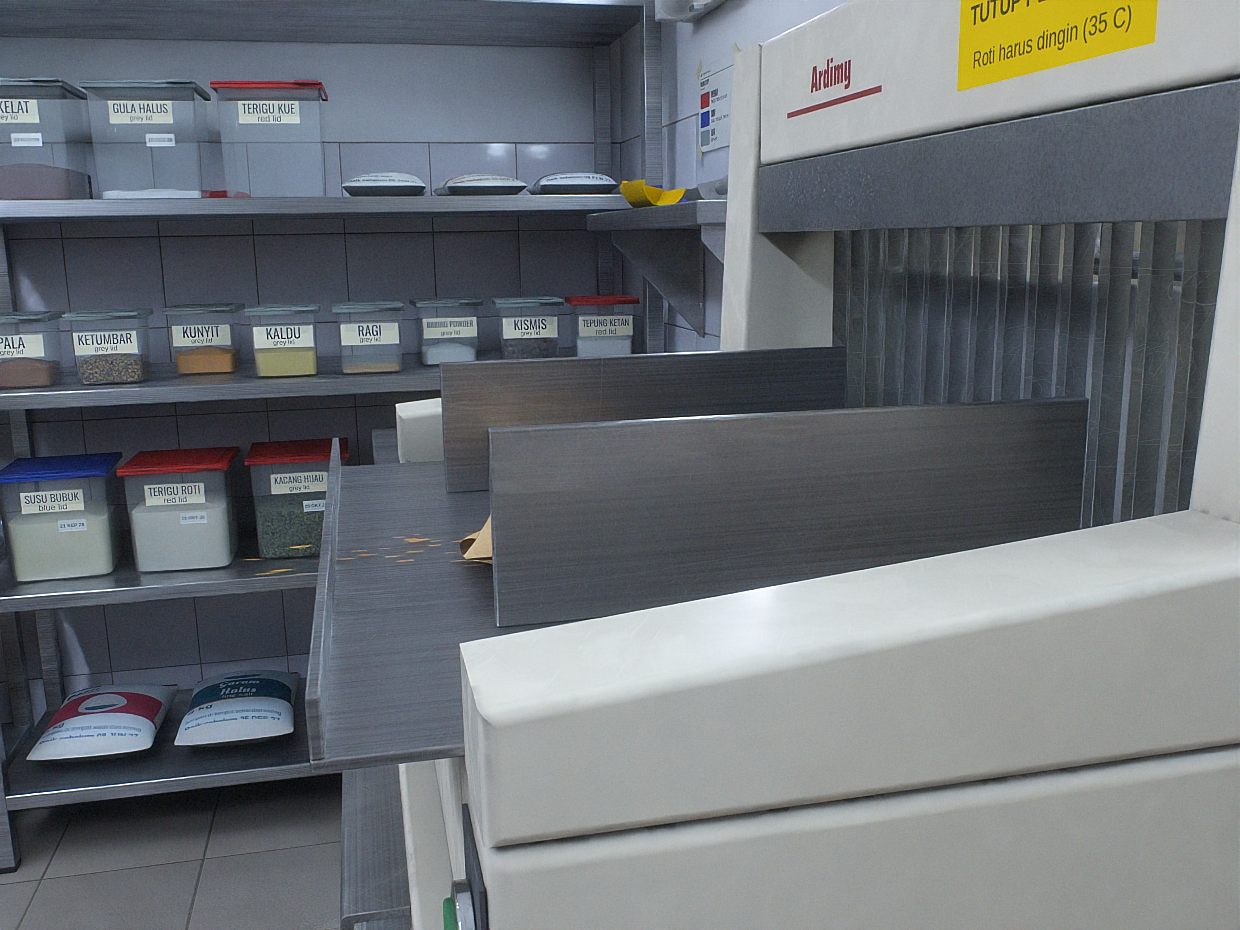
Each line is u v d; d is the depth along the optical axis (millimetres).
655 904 261
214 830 2296
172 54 2368
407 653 362
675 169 2191
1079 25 381
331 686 336
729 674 255
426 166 2529
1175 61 339
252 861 2178
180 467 2141
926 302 591
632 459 383
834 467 402
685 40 2088
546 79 2557
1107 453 453
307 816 2348
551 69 2555
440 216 2452
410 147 2513
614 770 252
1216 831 297
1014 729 275
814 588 298
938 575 298
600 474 382
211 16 2122
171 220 2353
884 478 407
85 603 2083
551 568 384
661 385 608
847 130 566
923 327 593
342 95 2463
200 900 2049
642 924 262
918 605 278
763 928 270
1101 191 377
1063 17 389
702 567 397
